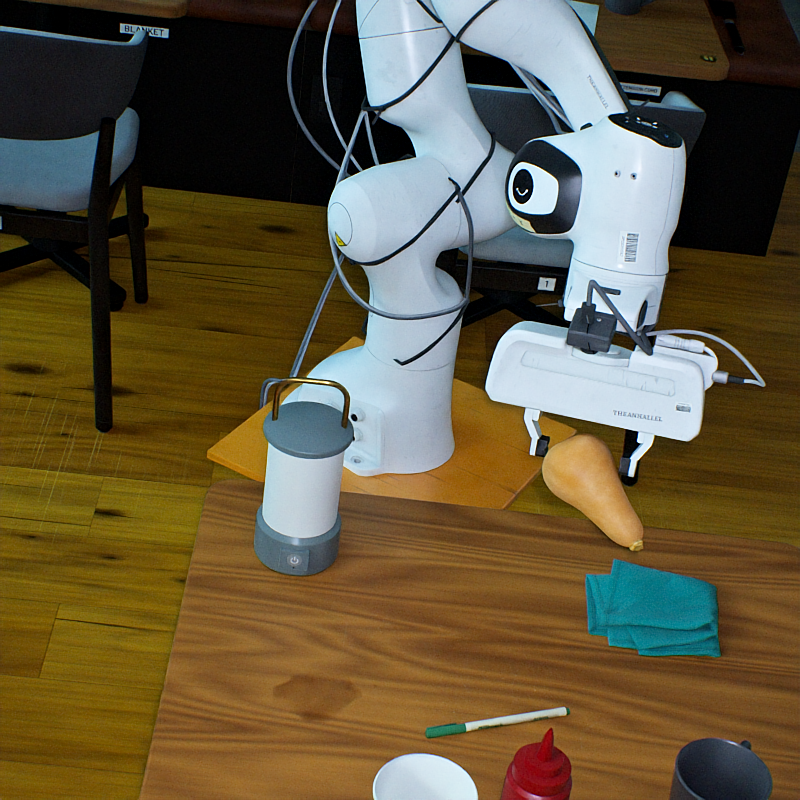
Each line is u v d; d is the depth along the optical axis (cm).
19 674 269.2
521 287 313.6
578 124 168.5
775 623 185.4
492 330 371.8
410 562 186.7
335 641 174.9
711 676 177.1
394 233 186.0
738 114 394.1
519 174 157.4
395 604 180.7
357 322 368.1
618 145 149.4
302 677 170.0
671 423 155.2
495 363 157.7
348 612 178.8
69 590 286.8
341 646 174.4
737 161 400.8
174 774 157.5
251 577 181.6
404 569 185.6
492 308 371.5
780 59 388.2
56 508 304.2
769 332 385.0
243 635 174.0
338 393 206.4
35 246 369.4
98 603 284.9
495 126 290.1
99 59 287.3
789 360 375.9
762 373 370.1
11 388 333.0
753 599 188.3
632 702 172.5
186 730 162.2
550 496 324.3
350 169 404.1
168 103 395.6
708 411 355.1
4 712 262.1
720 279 402.9
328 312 370.1
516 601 183.4
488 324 373.7
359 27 188.4
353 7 384.1
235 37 386.2
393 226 185.6
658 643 178.4
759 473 338.7
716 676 177.2
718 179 403.5
